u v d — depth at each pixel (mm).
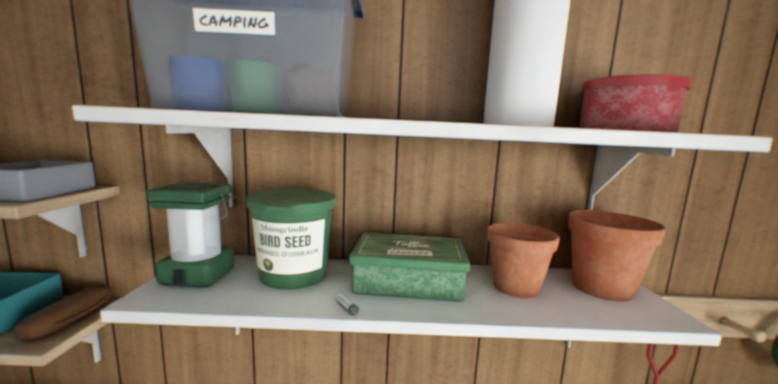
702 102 674
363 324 505
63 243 726
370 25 644
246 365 786
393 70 660
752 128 684
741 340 777
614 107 538
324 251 617
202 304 529
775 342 723
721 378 796
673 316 558
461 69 660
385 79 663
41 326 589
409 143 687
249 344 775
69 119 676
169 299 539
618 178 703
